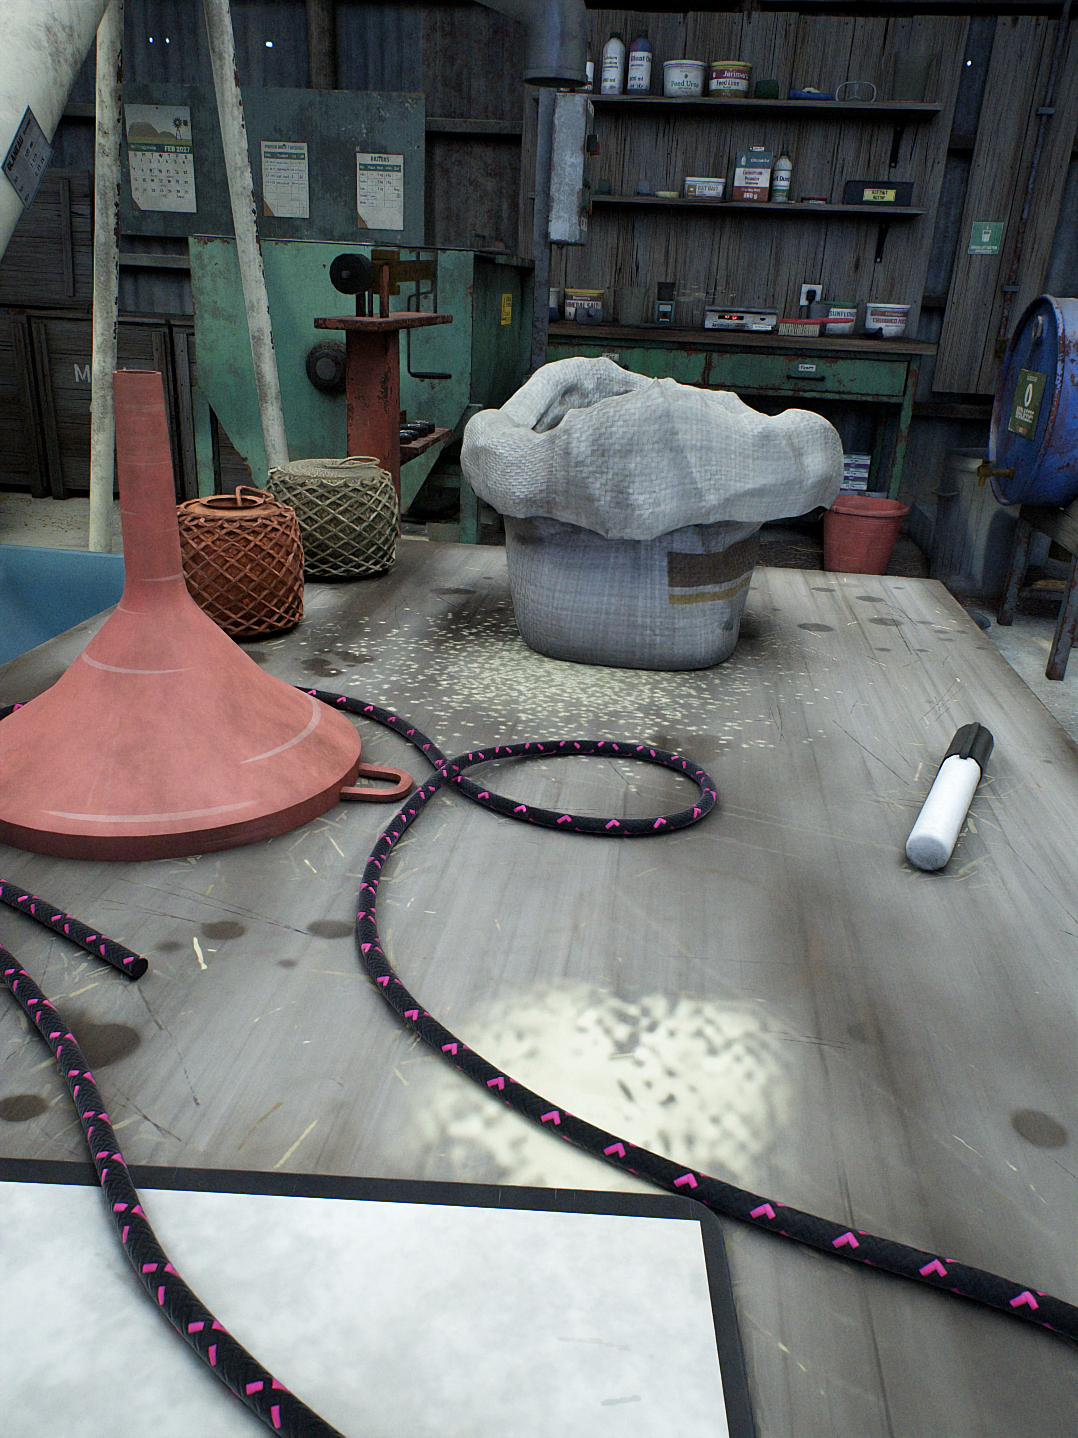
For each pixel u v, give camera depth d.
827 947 0.363
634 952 0.355
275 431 1.684
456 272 2.235
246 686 0.443
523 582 0.631
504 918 0.370
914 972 0.352
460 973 0.340
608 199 4.528
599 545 0.605
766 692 0.593
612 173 4.709
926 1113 0.292
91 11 1.238
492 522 3.368
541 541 0.623
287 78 4.889
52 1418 0.200
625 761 0.498
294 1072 0.294
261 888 0.381
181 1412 0.202
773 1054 0.311
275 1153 0.267
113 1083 0.288
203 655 0.433
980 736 0.500
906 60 4.429
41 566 1.721
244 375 2.367
